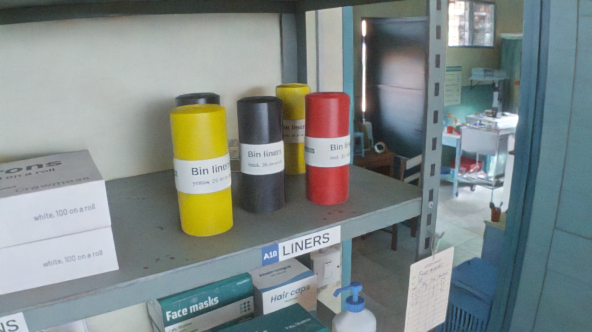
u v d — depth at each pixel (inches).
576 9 53.82
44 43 26.47
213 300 30.71
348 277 46.63
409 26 152.87
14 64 25.73
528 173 67.19
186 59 32.07
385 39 165.55
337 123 23.14
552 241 63.43
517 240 70.34
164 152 32.80
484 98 229.01
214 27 32.64
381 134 177.64
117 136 30.59
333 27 38.45
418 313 26.63
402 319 112.59
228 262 19.16
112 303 16.63
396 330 108.17
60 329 24.67
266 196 23.11
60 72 27.47
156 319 30.40
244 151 22.67
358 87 179.17
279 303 34.09
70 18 26.35
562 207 61.53
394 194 25.80
